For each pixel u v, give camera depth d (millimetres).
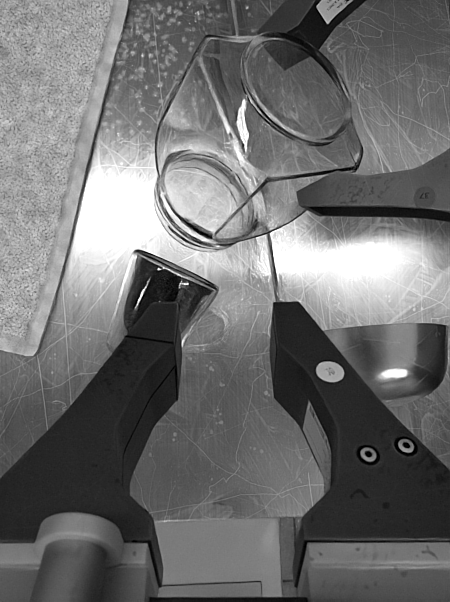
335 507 104
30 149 366
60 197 363
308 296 364
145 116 374
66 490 108
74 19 367
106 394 129
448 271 367
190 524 631
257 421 356
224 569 627
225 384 358
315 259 366
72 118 368
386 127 375
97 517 92
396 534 99
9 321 356
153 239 366
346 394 128
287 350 141
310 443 142
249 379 359
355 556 96
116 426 121
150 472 353
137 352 141
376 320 363
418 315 364
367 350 270
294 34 223
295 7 219
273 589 626
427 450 114
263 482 353
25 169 365
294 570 114
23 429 354
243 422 356
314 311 363
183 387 358
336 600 92
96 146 372
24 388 357
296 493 353
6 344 354
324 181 208
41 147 366
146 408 141
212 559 628
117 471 111
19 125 367
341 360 137
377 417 122
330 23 231
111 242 366
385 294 365
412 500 104
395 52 380
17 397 356
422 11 383
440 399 359
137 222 367
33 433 354
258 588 624
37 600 82
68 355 359
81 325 361
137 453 139
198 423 356
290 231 368
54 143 366
